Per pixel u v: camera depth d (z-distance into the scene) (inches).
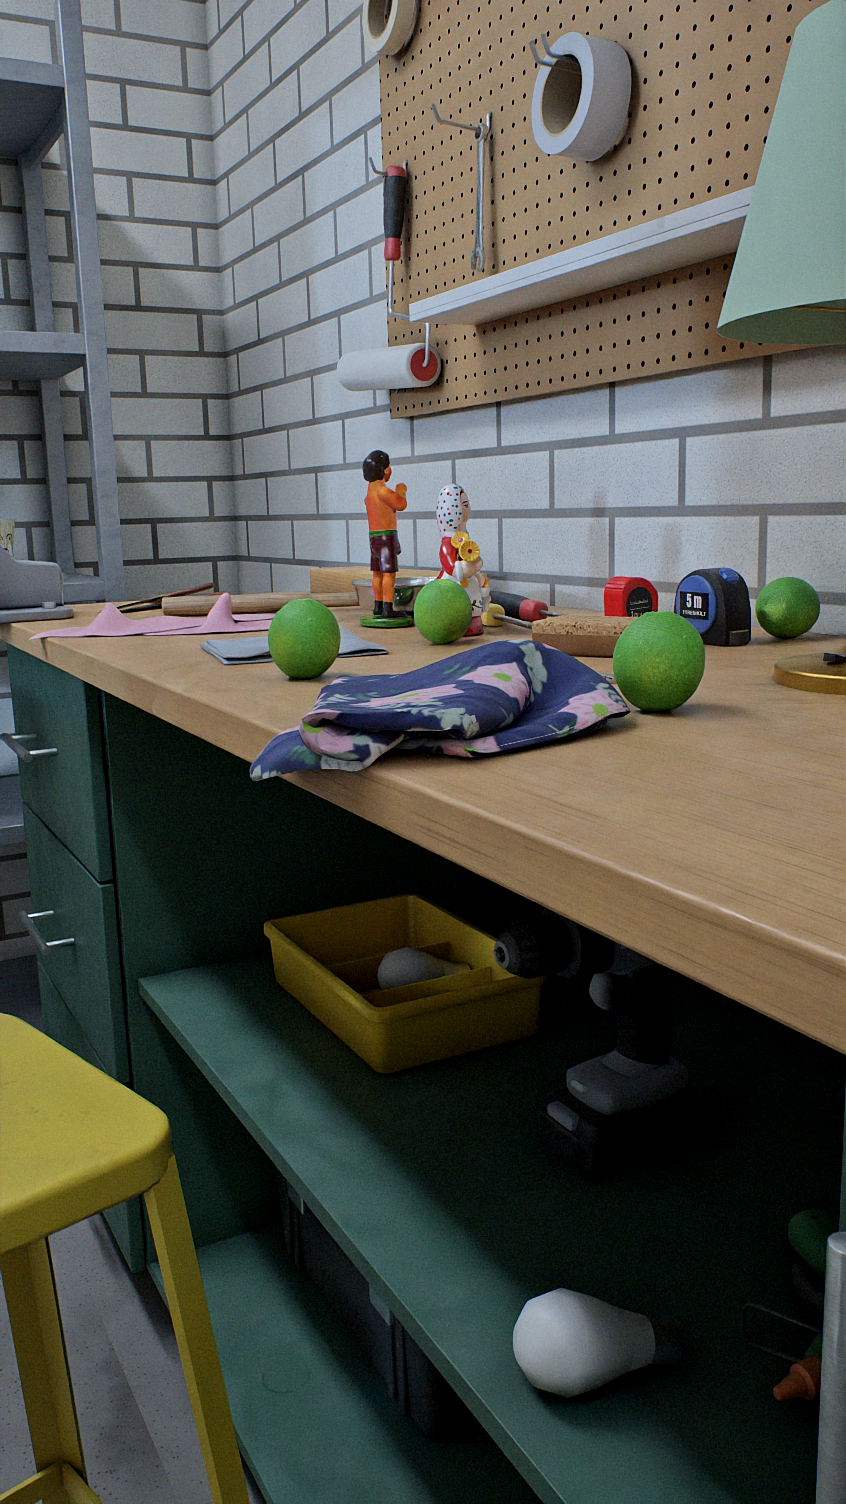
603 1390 28.75
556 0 53.59
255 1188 59.87
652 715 28.95
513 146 57.80
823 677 31.43
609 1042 47.27
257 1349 51.66
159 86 92.85
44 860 66.06
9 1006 88.56
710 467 49.77
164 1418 54.22
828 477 44.33
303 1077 45.07
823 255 28.11
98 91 90.87
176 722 35.83
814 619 43.29
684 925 15.86
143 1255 58.04
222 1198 59.09
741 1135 40.09
